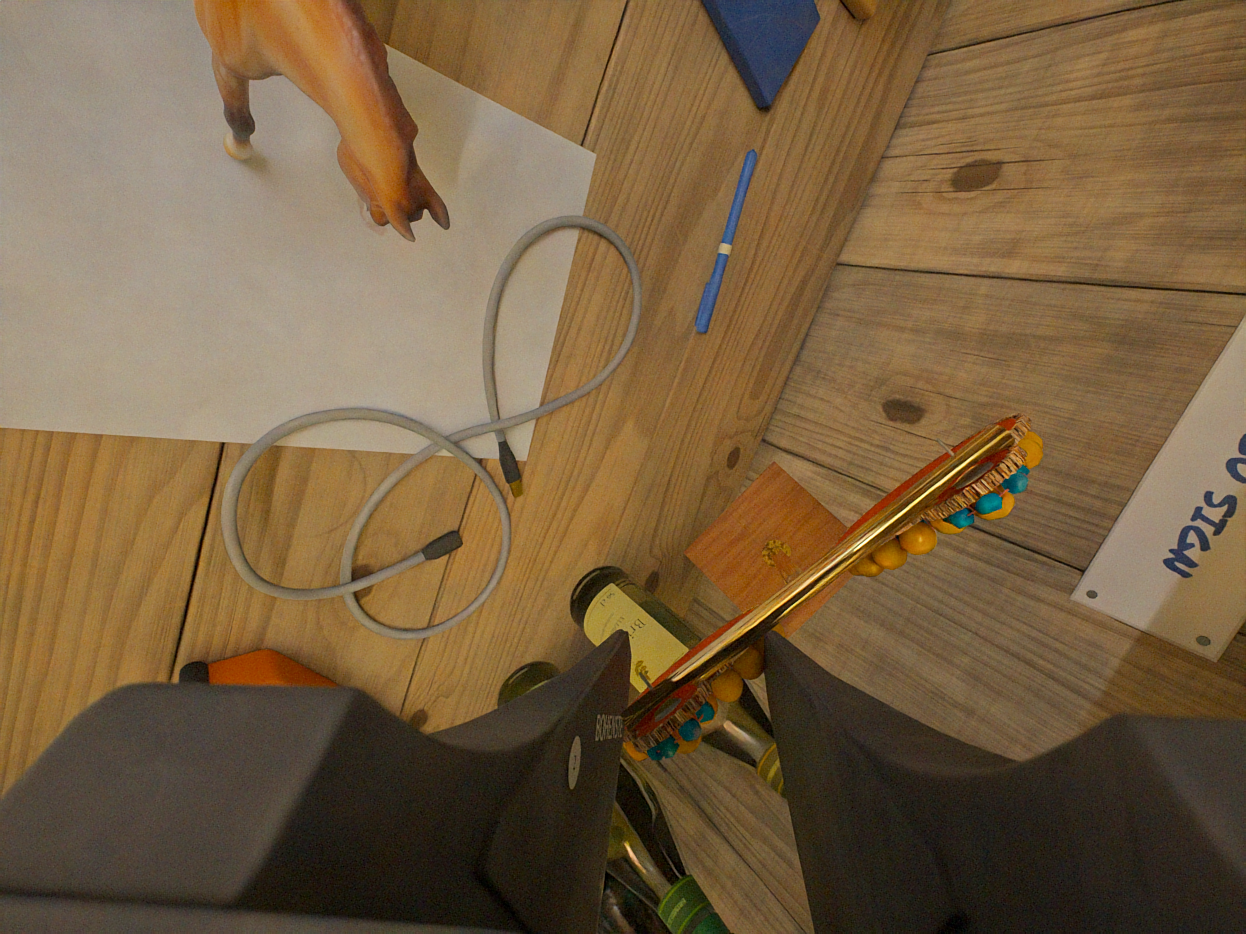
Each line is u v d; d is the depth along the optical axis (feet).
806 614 0.728
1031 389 1.357
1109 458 1.235
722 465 1.792
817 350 1.808
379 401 1.087
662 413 1.554
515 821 0.198
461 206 1.037
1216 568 1.096
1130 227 1.267
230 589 1.062
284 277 0.921
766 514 0.748
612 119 1.145
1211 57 1.211
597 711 0.334
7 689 0.926
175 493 0.951
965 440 0.514
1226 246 1.153
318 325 0.976
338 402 1.043
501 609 1.479
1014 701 1.300
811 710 0.294
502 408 1.250
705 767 1.912
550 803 0.240
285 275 0.921
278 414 0.993
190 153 0.804
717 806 1.856
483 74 0.980
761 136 1.383
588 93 1.097
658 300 1.391
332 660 1.245
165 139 0.785
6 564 0.864
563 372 1.310
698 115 1.258
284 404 0.992
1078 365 1.297
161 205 0.807
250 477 1.008
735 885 1.768
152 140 0.778
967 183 1.534
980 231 1.492
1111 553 1.207
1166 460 1.165
